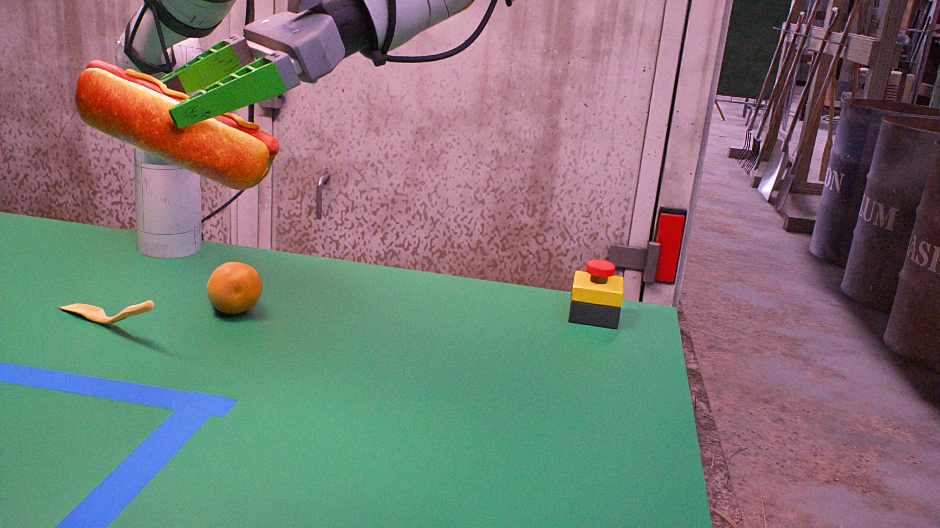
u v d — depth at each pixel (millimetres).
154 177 1228
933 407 3055
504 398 944
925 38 11035
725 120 9528
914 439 2813
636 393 984
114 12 1947
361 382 950
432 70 1893
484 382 976
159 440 803
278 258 1311
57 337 989
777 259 4624
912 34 10854
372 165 1978
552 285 2012
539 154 1920
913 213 3808
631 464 837
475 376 989
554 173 1929
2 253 1228
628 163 1900
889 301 3946
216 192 2051
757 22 8506
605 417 923
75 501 706
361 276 1269
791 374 3217
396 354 1026
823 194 4726
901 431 2859
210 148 612
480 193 1966
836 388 3134
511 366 1022
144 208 1248
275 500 731
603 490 790
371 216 2018
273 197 2036
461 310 1177
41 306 1067
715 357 3304
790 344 3497
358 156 1977
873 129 4366
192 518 698
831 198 4625
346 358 1004
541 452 843
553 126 1896
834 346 3518
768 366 3268
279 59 605
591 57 1839
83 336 997
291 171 2010
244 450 800
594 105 1870
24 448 772
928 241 3342
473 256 2015
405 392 937
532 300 1237
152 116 609
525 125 1904
